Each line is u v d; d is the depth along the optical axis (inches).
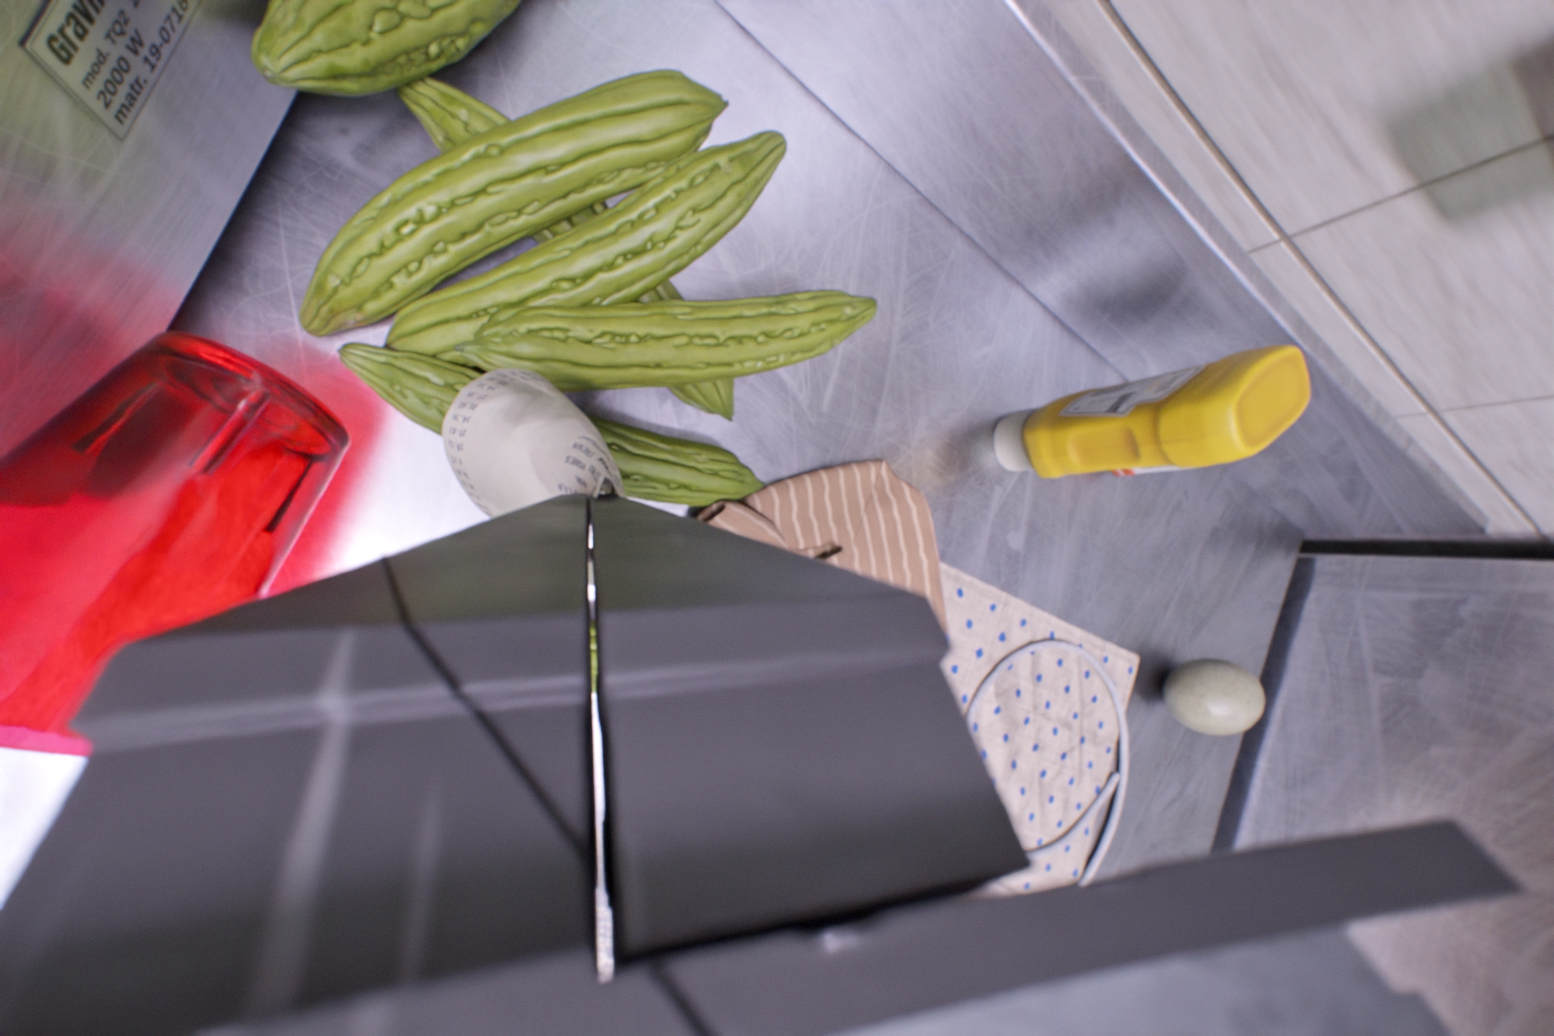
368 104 9.80
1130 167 11.90
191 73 7.06
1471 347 13.88
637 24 11.47
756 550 2.39
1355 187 11.60
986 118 12.05
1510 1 8.80
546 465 5.25
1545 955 15.77
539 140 8.31
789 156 12.93
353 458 9.94
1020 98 11.46
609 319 9.03
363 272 8.76
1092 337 16.73
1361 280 13.23
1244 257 13.27
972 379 15.42
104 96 6.19
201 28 6.95
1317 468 18.53
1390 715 19.41
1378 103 10.35
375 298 9.12
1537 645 17.74
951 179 13.67
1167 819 19.91
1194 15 10.07
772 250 12.89
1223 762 21.06
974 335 15.37
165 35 6.54
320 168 9.58
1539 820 16.58
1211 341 15.27
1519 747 17.28
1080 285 15.14
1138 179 12.07
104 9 5.86
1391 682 19.68
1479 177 10.86
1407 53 9.68
